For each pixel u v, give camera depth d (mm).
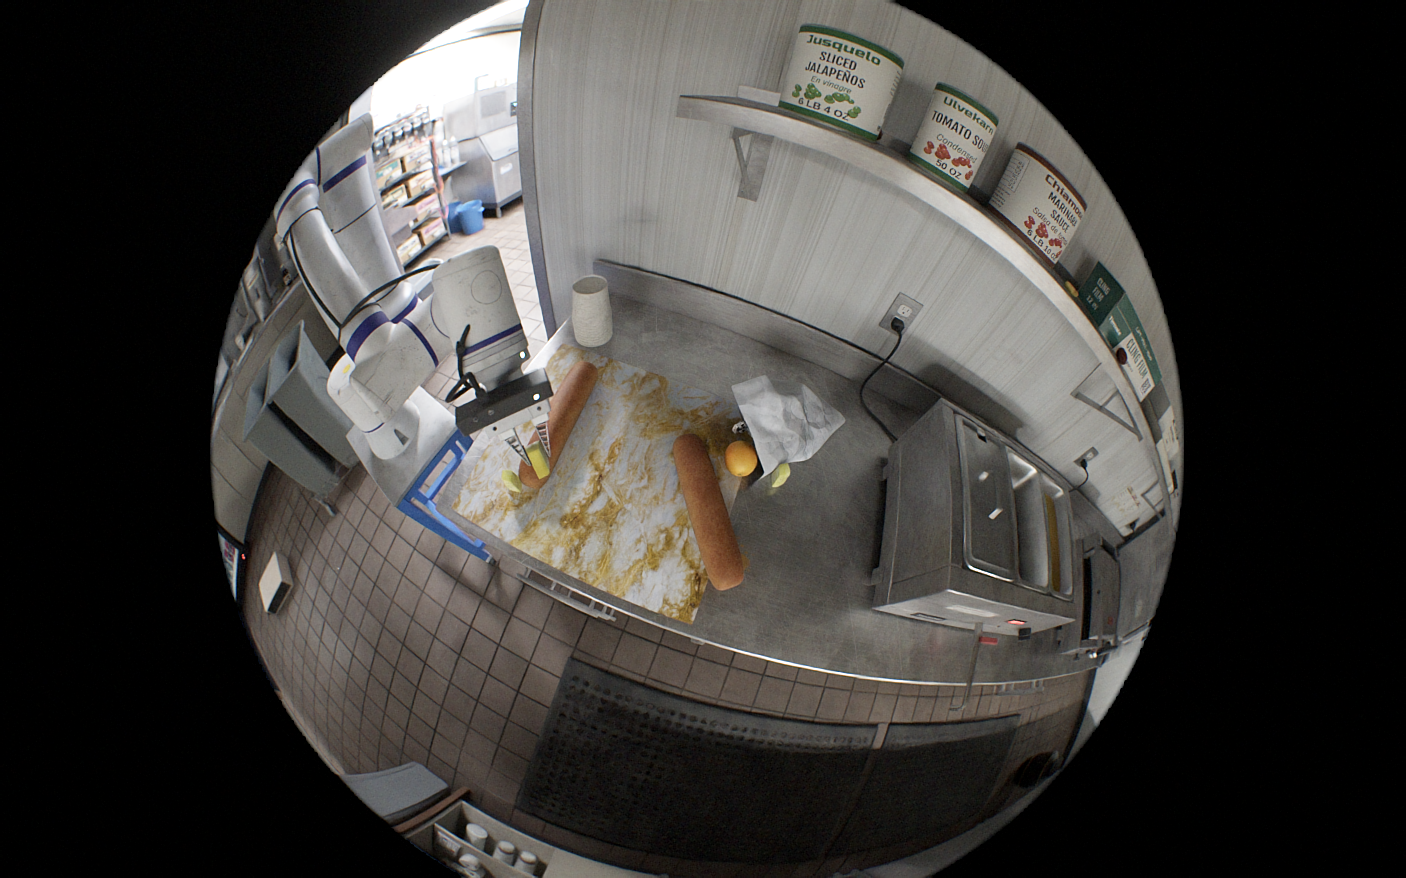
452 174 2258
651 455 697
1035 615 398
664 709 1140
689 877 636
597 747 1014
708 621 559
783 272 741
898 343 682
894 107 320
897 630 580
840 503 708
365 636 956
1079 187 169
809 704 1212
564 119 504
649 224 734
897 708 1201
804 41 195
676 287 843
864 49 164
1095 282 267
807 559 638
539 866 480
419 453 742
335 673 753
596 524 613
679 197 652
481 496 597
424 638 1071
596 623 1291
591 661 1207
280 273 832
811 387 856
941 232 494
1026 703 1121
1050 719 968
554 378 754
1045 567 441
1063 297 250
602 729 1062
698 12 234
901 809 845
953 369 749
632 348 831
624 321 875
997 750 947
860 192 509
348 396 508
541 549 572
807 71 236
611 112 484
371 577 1118
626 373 788
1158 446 211
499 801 738
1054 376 573
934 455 566
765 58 319
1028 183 210
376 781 320
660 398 767
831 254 656
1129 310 186
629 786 933
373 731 681
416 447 748
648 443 709
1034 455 785
